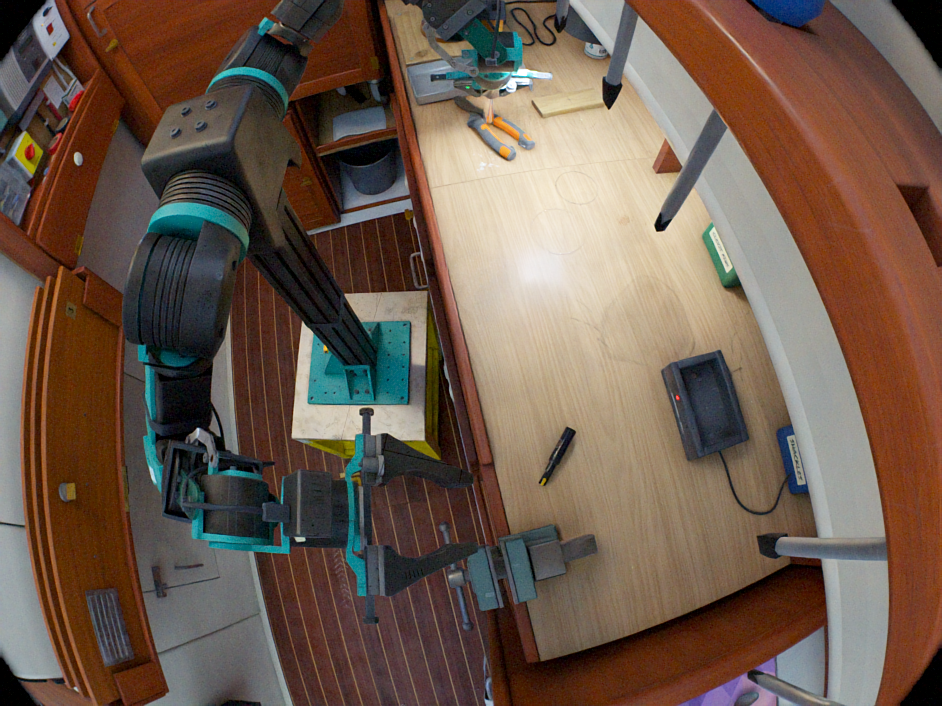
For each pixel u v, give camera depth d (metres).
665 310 0.652
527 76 0.582
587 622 0.521
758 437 0.587
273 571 1.344
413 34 0.853
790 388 0.198
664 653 0.451
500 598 0.448
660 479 0.576
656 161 0.716
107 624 0.510
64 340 0.605
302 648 1.260
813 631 0.356
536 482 0.581
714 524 0.553
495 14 0.476
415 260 1.680
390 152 1.598
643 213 0.706
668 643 0.477
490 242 0.691
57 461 0.531
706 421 0.586
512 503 0.574
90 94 0.694
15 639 0.318
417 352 1.070
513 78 0.591
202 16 0.760
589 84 0.811
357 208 1.758
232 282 0.349
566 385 0.620
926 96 0.054
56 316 0.588
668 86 0.229
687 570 0.535
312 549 1.369
